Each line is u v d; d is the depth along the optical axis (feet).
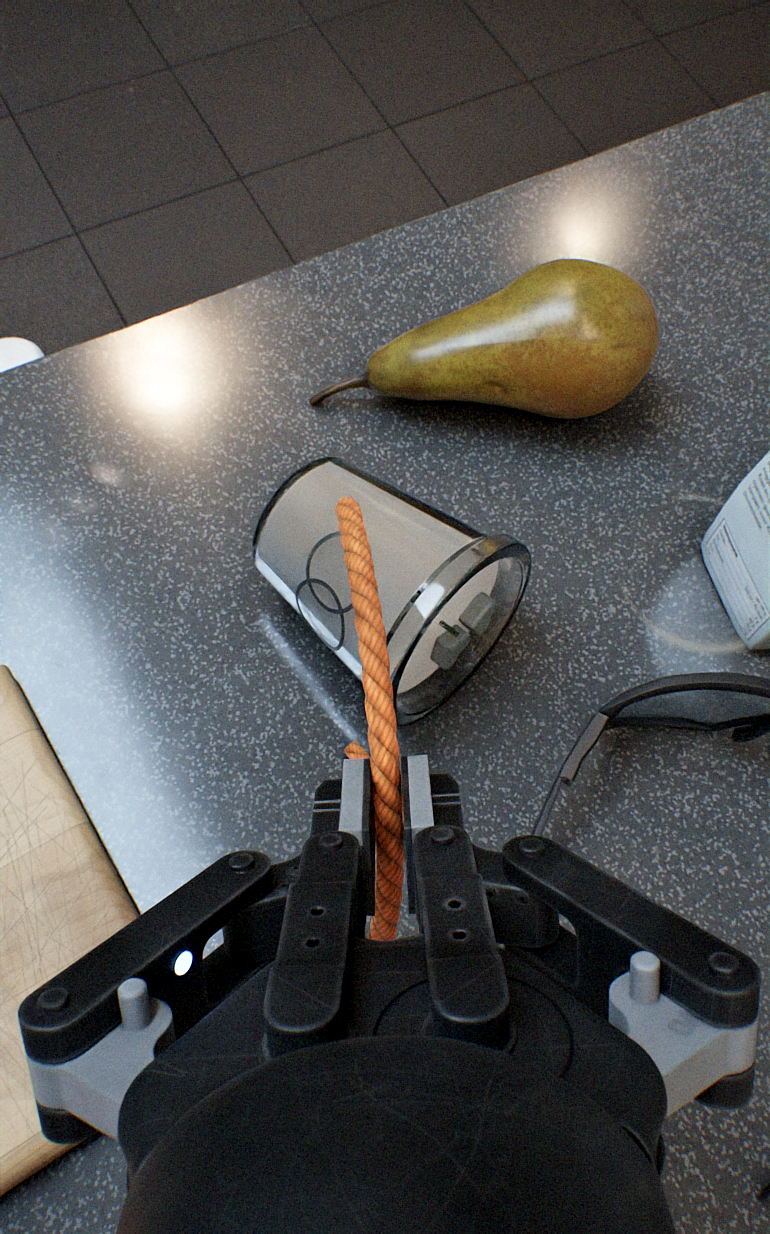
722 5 6.828
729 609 1.565
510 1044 0.526
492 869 0.703
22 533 1.547
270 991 0.537
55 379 1.665
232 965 0.697
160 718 1.444
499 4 6.669
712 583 1.597
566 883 0.655
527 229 1.874
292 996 0.533
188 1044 0.543
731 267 1.872
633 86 6.439
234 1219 0.355
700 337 1.799
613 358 1.515
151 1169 0.419
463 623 1.421
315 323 1.750
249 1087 0.413
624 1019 0.577
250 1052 0.535
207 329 1.729
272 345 1.725
